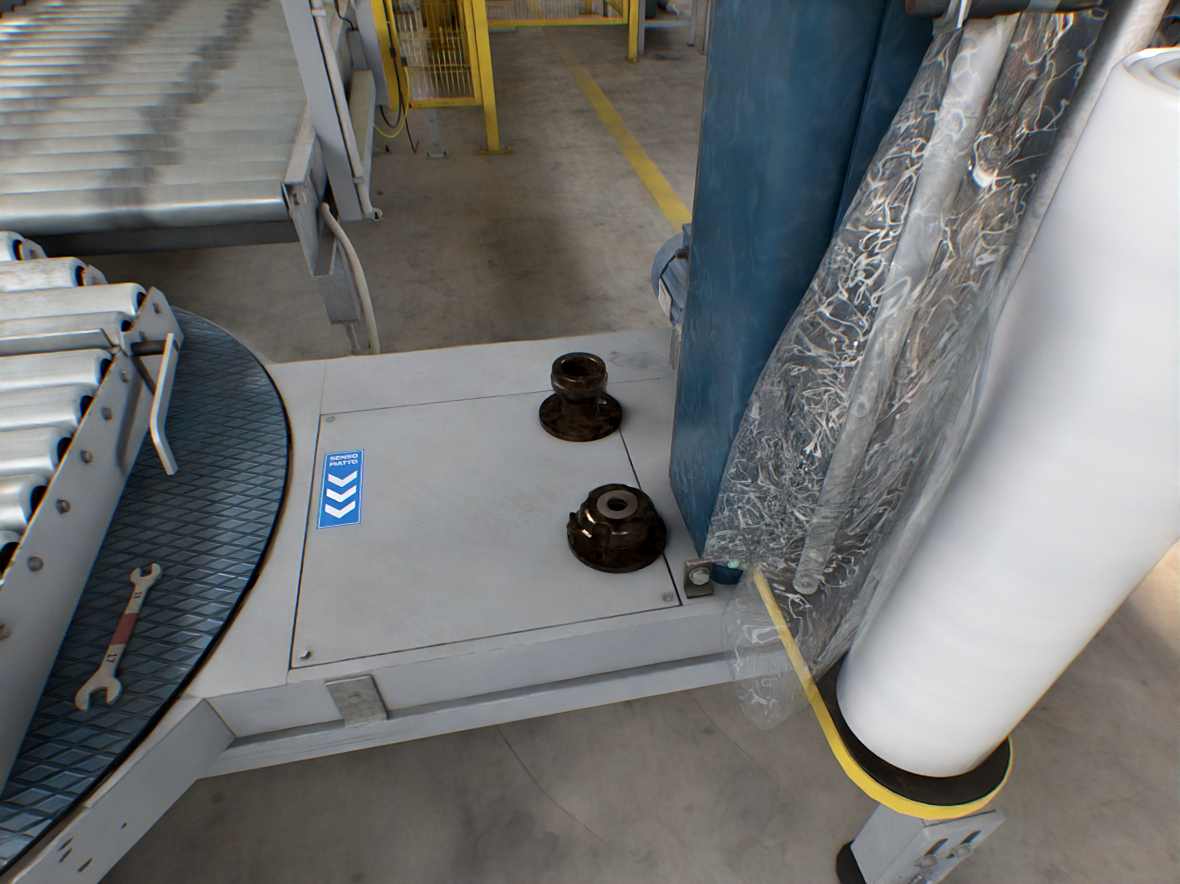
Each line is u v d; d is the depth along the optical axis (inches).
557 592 32.91
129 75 75.12
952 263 22.66
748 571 32.98
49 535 30.23
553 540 35.25
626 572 33.83
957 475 17.18
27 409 34.11
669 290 48.10
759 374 24.93
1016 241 20.21
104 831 26.40
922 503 19.18
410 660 30.11
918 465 26.49
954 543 17.77
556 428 41.01
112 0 102.71
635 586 33.26
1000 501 16.11
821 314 22.98
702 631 33.17
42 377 36.42
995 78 16.37
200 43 87.54
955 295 23.60
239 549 34.01
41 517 29.89
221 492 36.80
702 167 26.11
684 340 31.61
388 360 46.41
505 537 35.33
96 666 29.27
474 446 40.32
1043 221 14.03
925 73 18.26
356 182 65.23
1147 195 11.47
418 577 33.37
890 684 22.06
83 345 38.66
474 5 104.94
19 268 43.91
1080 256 12.78
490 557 34.36
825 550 28.20
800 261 21.85
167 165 58.87
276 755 32.09
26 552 28.63
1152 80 11.50
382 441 40.47
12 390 36.31
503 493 37.60
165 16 95.57
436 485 37.93
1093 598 16.78
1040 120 19.85
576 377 39.10
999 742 22.86
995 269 23.19
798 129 19.28
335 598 32.39
